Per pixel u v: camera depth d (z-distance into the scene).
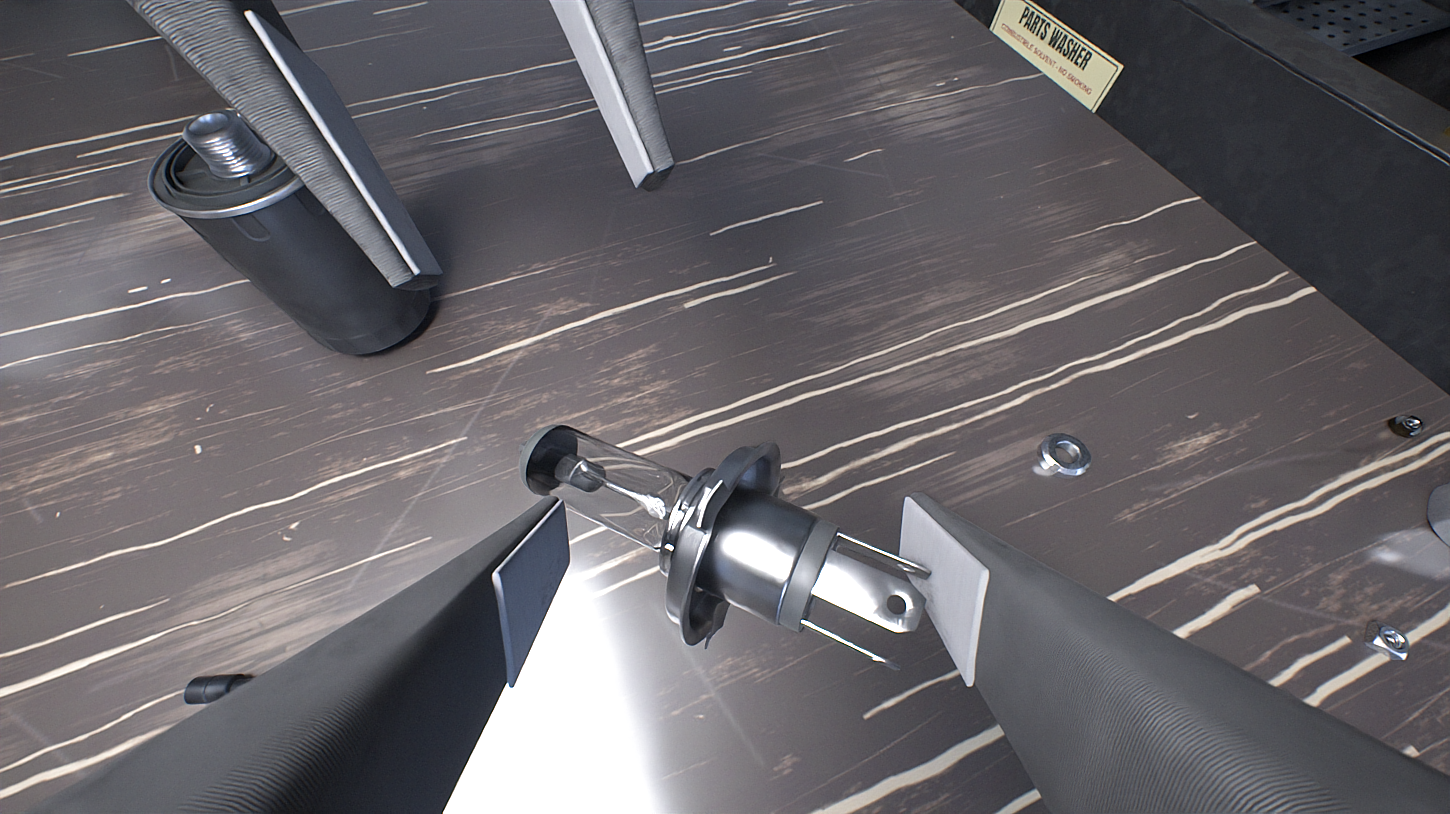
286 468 0.308
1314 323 0.353
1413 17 0.698
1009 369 0.337
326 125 0.069
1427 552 0.279
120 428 0.322
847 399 0.327
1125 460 0.306
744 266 0.381
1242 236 0.392
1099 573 0.276
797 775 0.235
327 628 0.266
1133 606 0.268
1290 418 0.318
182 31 0.061
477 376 0.338
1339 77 0.439
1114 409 0.322
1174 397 0.326
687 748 0.240
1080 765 0.058
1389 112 0.415
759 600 0.093
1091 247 0.388
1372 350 0.342
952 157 0.438
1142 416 0.320
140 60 0.519
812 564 0.091
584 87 0.491
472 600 0.074
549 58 0.515
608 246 0.392
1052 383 0.332
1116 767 0.053
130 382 0.338
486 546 0.086
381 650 0.059
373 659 0.057
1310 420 0.318
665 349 0.347
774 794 0.231
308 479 0.305
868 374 0.336
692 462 0.308
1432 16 0.699
